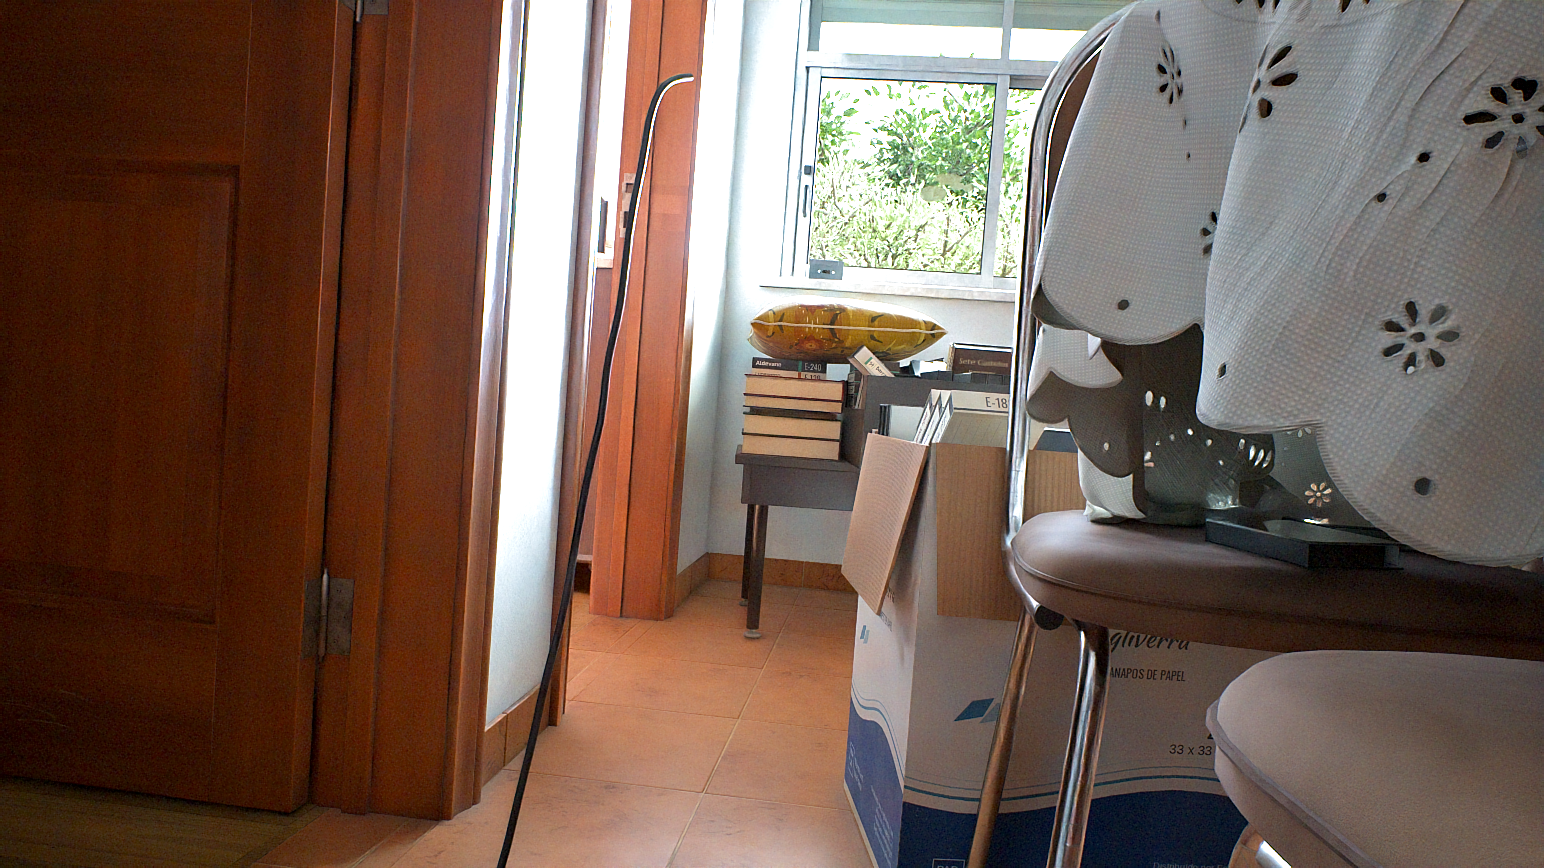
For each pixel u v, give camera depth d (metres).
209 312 1.214
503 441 1.281
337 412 1.238
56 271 1.234
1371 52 0.330
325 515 1.367
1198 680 1.064
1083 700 0.660
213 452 1.222
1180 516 0.854
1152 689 1.061
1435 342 0.305
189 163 1.204
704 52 2.357
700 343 2.655
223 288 1.214
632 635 2.241
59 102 1.222
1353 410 0.322
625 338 2.389
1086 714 0.658
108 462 1.233
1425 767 0.268
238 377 1.202
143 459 1.227
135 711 1.233
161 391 1.221
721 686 1.899
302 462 1.195
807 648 2.244
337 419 1.238
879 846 1.158
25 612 1.248
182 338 1.215
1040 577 0.697
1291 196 0.350
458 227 1.209
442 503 1.222
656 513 2.393
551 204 1.454
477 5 1.198
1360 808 0.270
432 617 1.227
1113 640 1.052
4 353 1.247
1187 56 0.446
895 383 1.991
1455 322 0.302
